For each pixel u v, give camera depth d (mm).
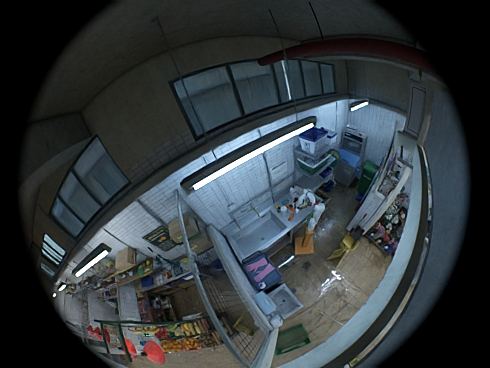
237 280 1141
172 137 1006
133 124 750
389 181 1627
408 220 300
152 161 1008
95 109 449
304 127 978
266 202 2179
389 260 1163
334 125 2165
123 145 778
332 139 1621
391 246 1195
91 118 458
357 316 174
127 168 889
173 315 1483
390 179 1640
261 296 997
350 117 2249
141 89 633
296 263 2090
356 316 179
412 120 390
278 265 2175
